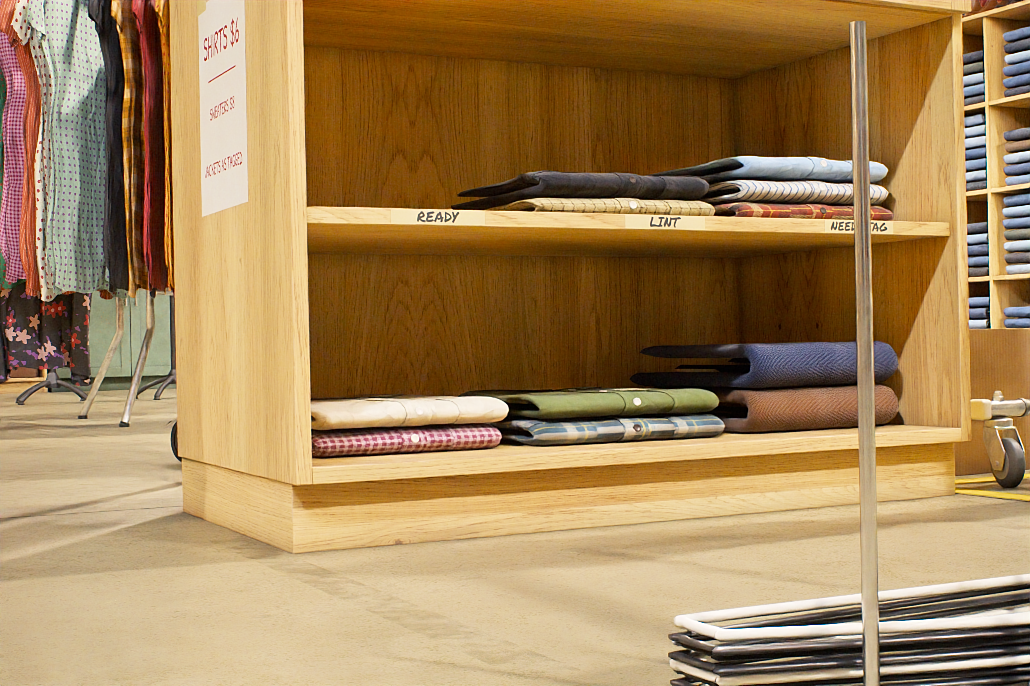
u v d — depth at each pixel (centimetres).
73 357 476.9
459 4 192.6
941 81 207.4
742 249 228.4
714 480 189.5
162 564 157.2
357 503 167.0
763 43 222.2
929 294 210.4
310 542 164.4
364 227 170.8
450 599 132.1
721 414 218.2
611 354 240.7
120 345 862.0
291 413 161.6
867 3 198.2
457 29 207.9
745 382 201.9
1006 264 682.5
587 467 180.8
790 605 96.4
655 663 104.1
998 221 680.5
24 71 435.6
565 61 233.4
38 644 115.1
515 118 233.1
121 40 421.1
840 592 131.3
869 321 86.0
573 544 166.4
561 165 236.8
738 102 251.5
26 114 436.0
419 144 225.4
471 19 201.7
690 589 134.7
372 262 221.7
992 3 702.2
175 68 206.0
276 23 164.0
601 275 240.0
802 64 235.5
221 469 189.4
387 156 223.0
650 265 244.3
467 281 228.9
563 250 221.7
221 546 170.7
